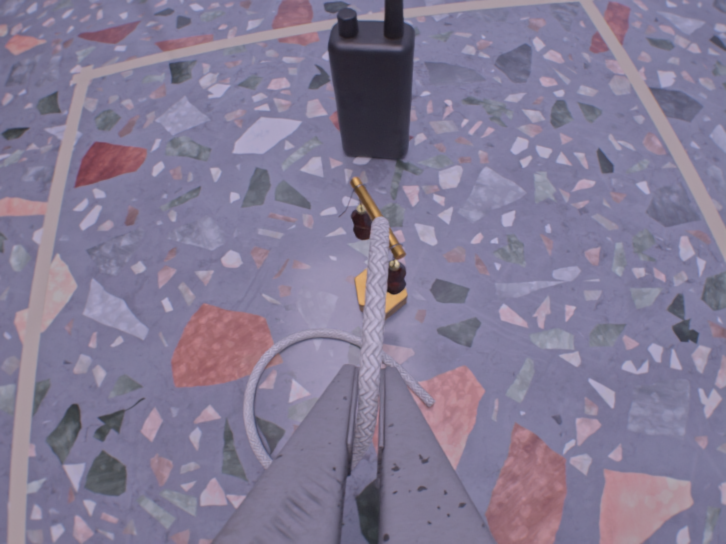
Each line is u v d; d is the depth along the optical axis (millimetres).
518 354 292
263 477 94
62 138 399
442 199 344
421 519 85
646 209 330
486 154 359
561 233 326
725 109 368
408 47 257
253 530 81
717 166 343
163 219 352
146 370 302
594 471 259
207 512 263
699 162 345
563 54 402
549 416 275
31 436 287
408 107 305
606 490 254
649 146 354
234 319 314
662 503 248
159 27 456
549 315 301
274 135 380
